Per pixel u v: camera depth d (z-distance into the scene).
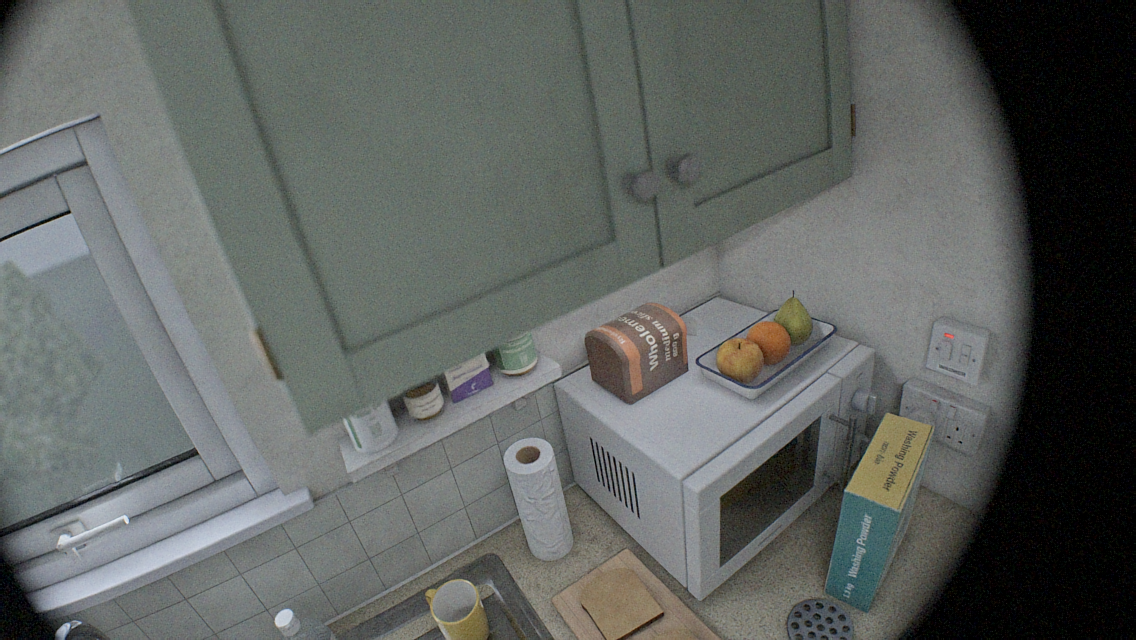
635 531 0.832
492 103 0.440
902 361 0.749
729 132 0.581
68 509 0.673
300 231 0.395
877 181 0.693
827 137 0.677
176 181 0.589
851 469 0.857
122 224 0.596
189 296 0.628
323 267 0.410
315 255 0.405
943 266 0.640
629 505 0.816
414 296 0.453
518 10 0.428
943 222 0.620
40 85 0.491
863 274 0.768
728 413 0.730
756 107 0.593
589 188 0.510
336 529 0.803
